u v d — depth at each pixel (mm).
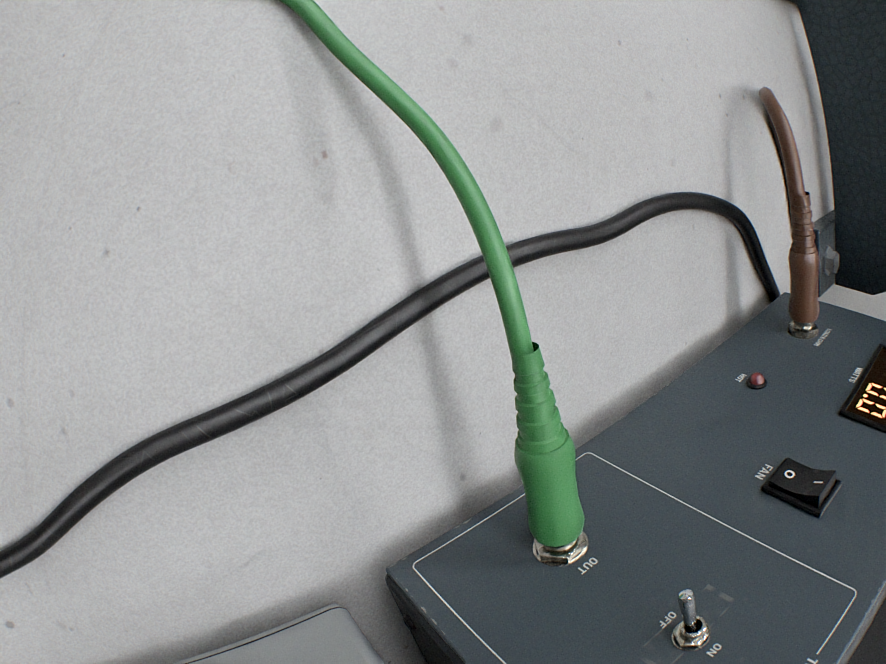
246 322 123
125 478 108
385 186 133
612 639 110
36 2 71
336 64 118
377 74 111
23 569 97
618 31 160
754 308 243
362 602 160
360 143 127
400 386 149
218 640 135
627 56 165
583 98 159
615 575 127
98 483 104
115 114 94
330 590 152
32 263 90
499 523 154
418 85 131
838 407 154
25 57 74
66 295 98
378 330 135
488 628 121
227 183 113
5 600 94
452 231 146
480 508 176
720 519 132
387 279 140
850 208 248
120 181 99
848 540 107
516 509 158
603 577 127
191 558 127
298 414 135
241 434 128
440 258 146
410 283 144
